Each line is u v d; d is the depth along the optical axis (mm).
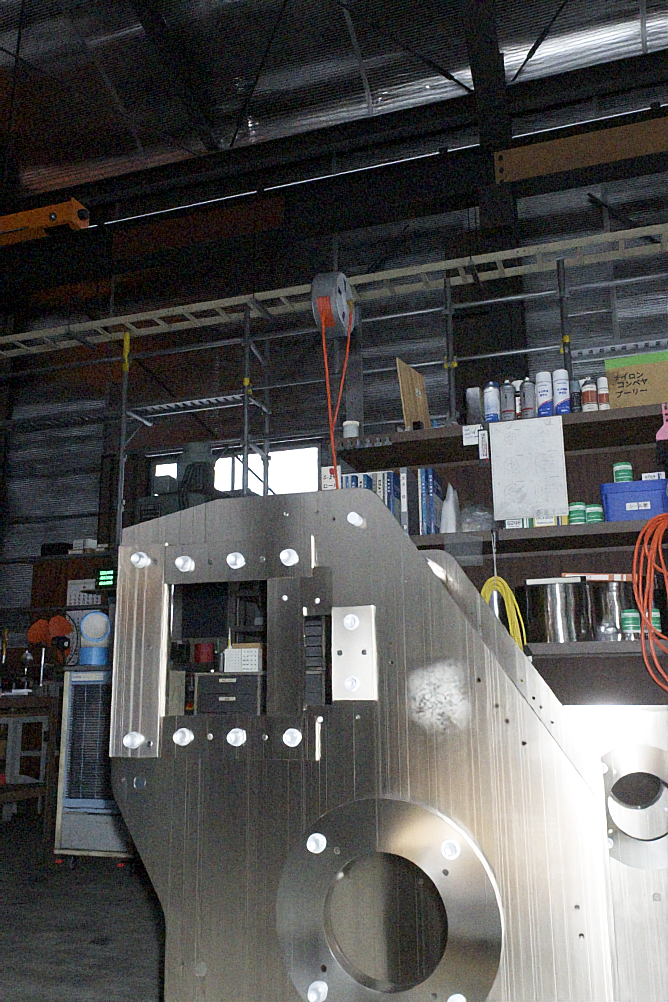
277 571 1267
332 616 1226
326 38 7632
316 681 3699
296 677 1895
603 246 7191
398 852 1116
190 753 1249
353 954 1735
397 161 8018
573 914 1060
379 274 6905
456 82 7614
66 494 8453
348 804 1149
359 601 1230
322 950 1120
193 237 7953
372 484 3802
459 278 6993
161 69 8048
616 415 3491
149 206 8869
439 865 1097
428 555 1861
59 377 8786
